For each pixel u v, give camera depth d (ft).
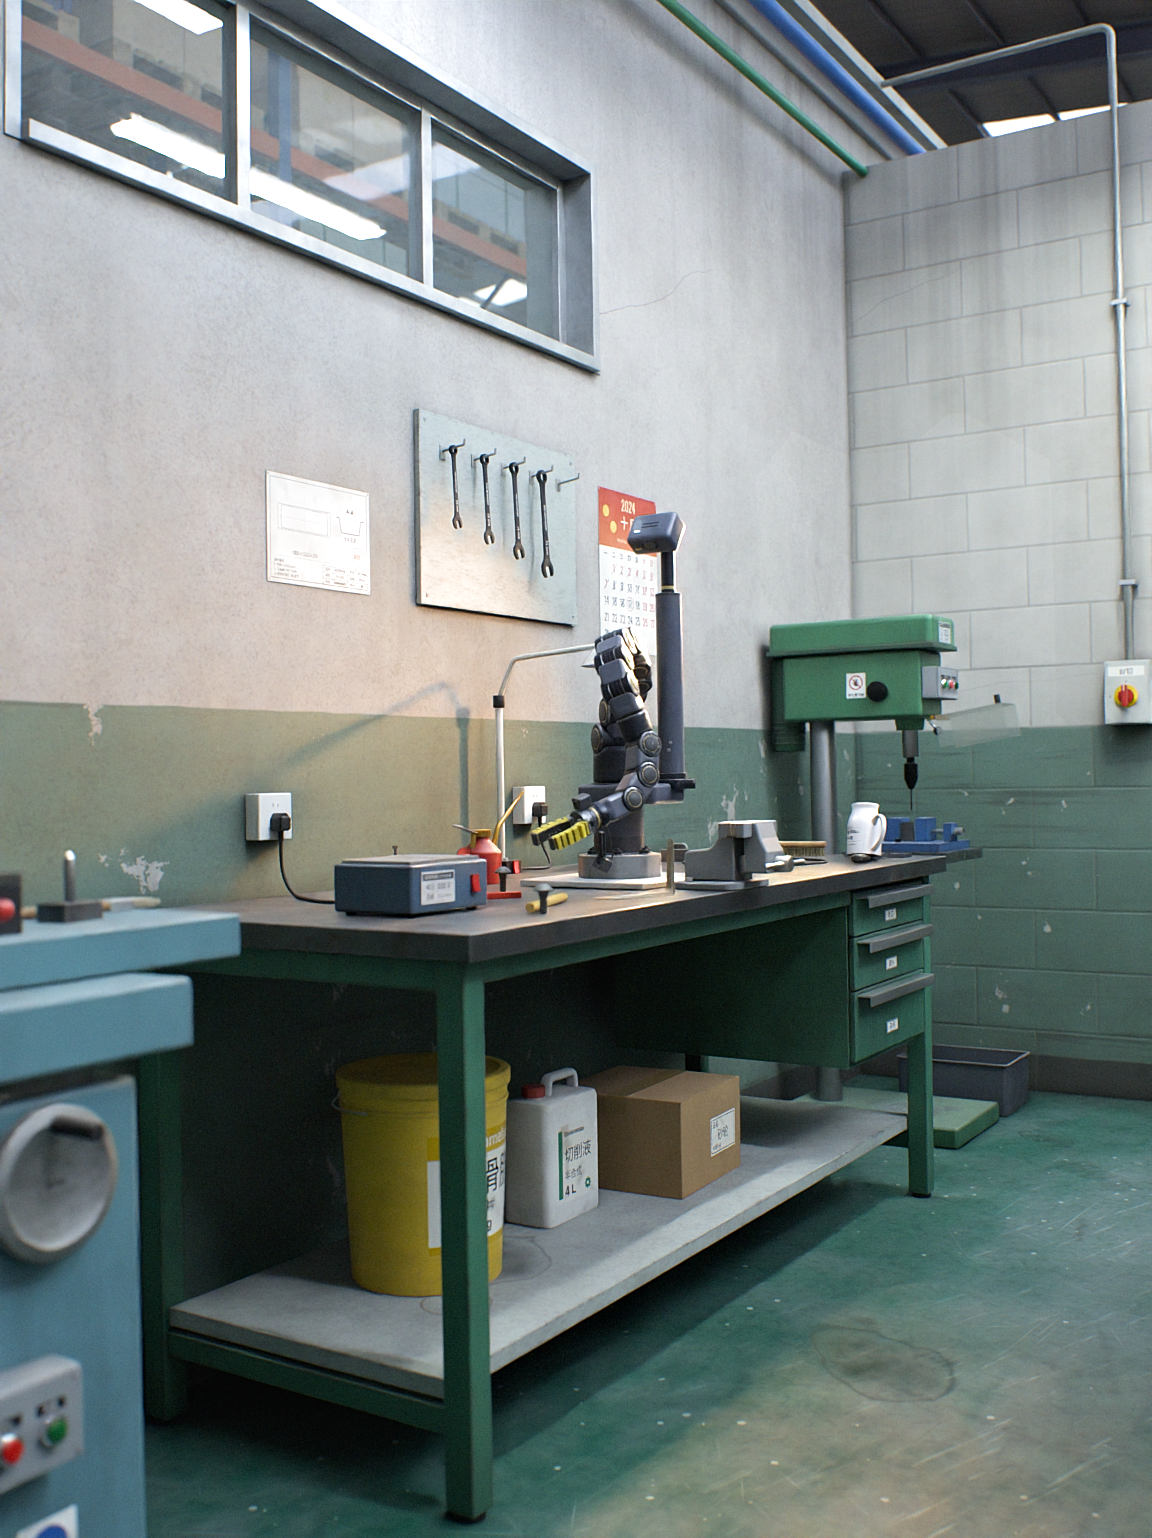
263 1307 8.015
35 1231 4.648
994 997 16.373
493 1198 8.366
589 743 12.395
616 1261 8.702
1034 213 16.137
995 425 16.375
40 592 7.839
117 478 8.286
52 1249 4.677
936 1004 16.728
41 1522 4.734
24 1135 4.607
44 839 7.829
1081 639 15.875
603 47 12.829
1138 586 15.558
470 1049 6.951
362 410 10.058
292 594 9.452
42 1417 4.563
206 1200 8.725
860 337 17.225
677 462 13.787
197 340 8.809
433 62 10.792
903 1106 14.634
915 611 16.870
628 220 13.125
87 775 8.074
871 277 17.152
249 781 9.101
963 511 16.570
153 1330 8.048
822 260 16.783
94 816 8.107
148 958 5.387
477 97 11.222
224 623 8.952
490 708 11.228
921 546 16.832
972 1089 15.092
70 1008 4.776
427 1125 8.114
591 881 9.362
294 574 9.462
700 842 14.007
